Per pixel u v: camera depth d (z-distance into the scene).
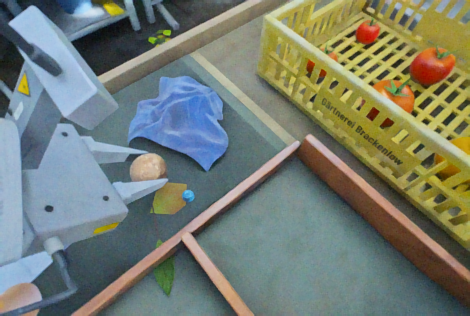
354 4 0.521
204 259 0.283
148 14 1.797
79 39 1.812
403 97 0.380
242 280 0.321
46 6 1.691
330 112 0.399
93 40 1.811
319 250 0.339
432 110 0.459
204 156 0.384
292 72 0.405
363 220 0.359
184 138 0.383
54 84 0.161
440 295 0.311
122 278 0.294
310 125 0.440
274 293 0.315
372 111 0.394
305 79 0.398
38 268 0.322
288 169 0.392
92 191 0.251
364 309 0.309
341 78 0.338
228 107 0.444
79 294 0.311
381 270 0.329
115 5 1.696
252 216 0.359
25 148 0.194
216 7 2.006
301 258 0.334
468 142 0.349
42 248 0.210
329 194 0.375
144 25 1.893
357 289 0.319
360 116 0.359
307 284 0.321
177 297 0.311
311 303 0.311
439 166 0.303
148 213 0.358
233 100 0.451
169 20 1.796
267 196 0.372
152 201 0.366
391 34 0.530
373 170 0.387
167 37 1.838
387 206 0.314
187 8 1.994
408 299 0.312
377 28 0.483
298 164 0.397
